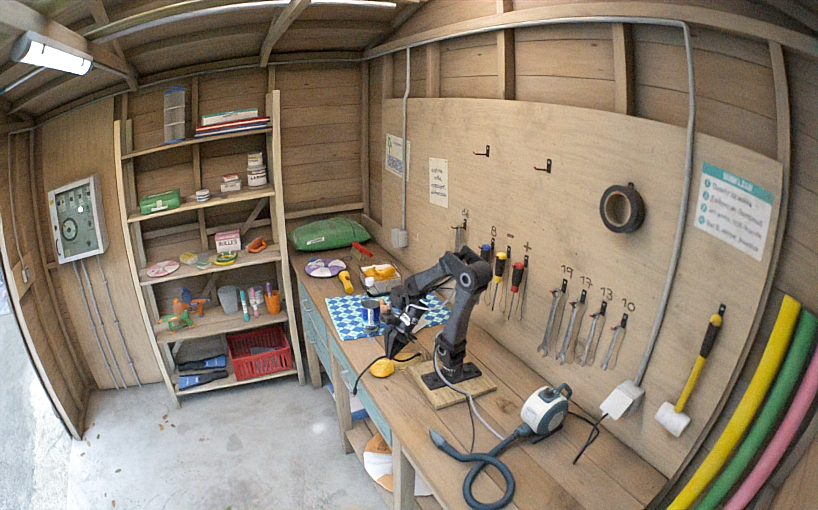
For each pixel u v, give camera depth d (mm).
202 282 2325
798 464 307
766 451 410
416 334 1520
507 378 1263
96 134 1586
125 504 1280
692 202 673
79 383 1918
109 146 1667
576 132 959
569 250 1077
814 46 182
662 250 779
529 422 972
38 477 1056
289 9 1084
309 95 2219
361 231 2352
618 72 782
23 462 1064
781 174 415
